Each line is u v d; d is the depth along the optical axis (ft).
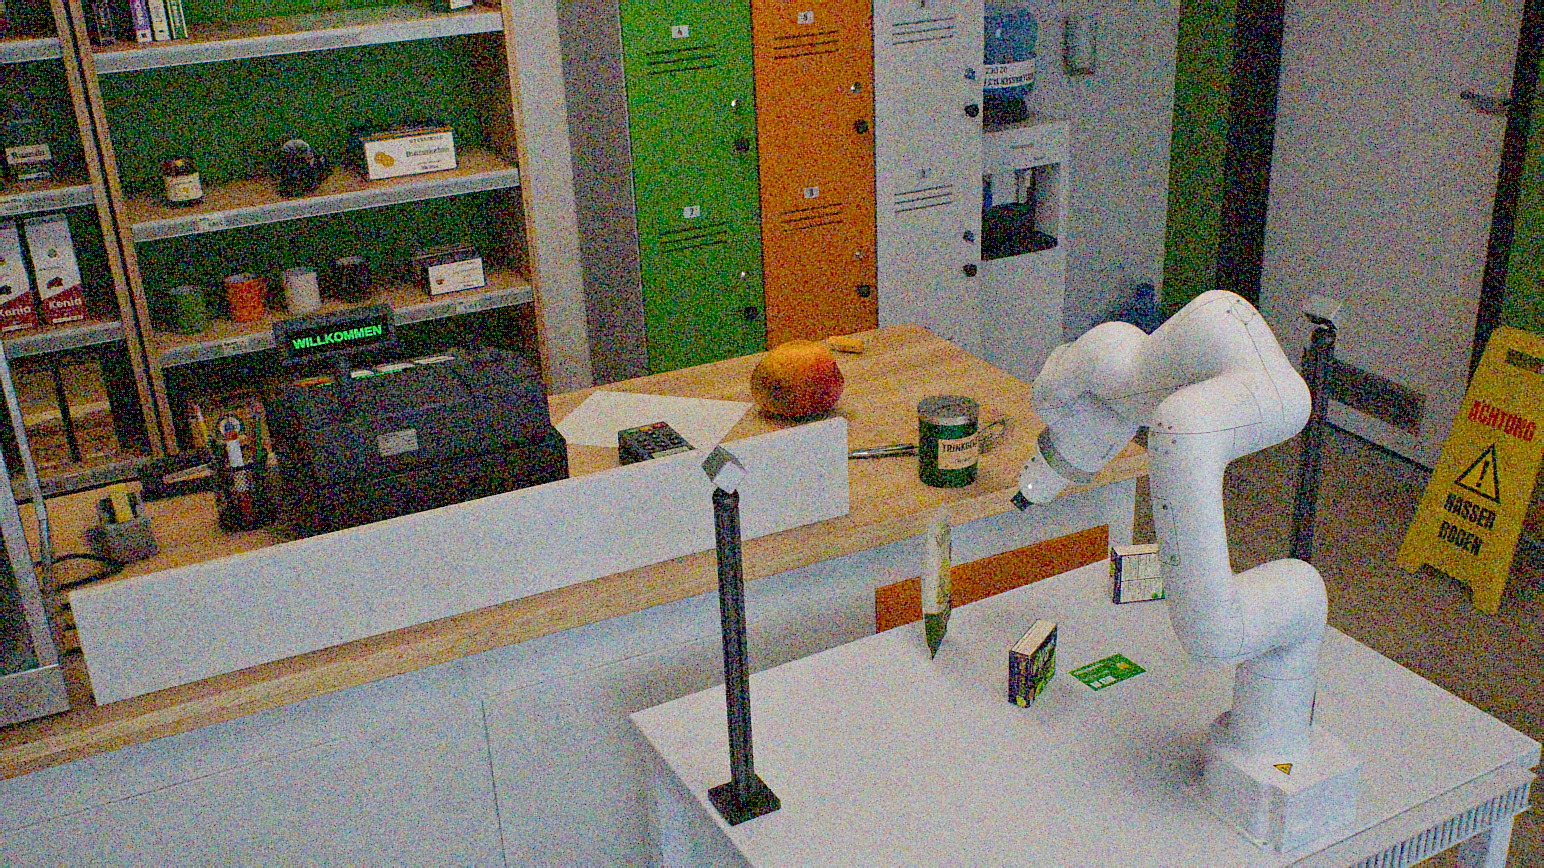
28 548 5.279
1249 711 5.049
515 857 6.570
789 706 5.941
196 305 11.102
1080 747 5.609
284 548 5.695
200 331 11.196
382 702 6.048
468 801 6.389
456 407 6.609
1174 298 16.078
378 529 5.825
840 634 6.950
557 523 6.155
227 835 5.934
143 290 10.644
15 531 5.219
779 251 12.260
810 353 7.653
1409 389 13.844
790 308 12.491
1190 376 4.956
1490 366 11.559
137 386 11.297
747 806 5.308
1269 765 5.051
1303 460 6.026
